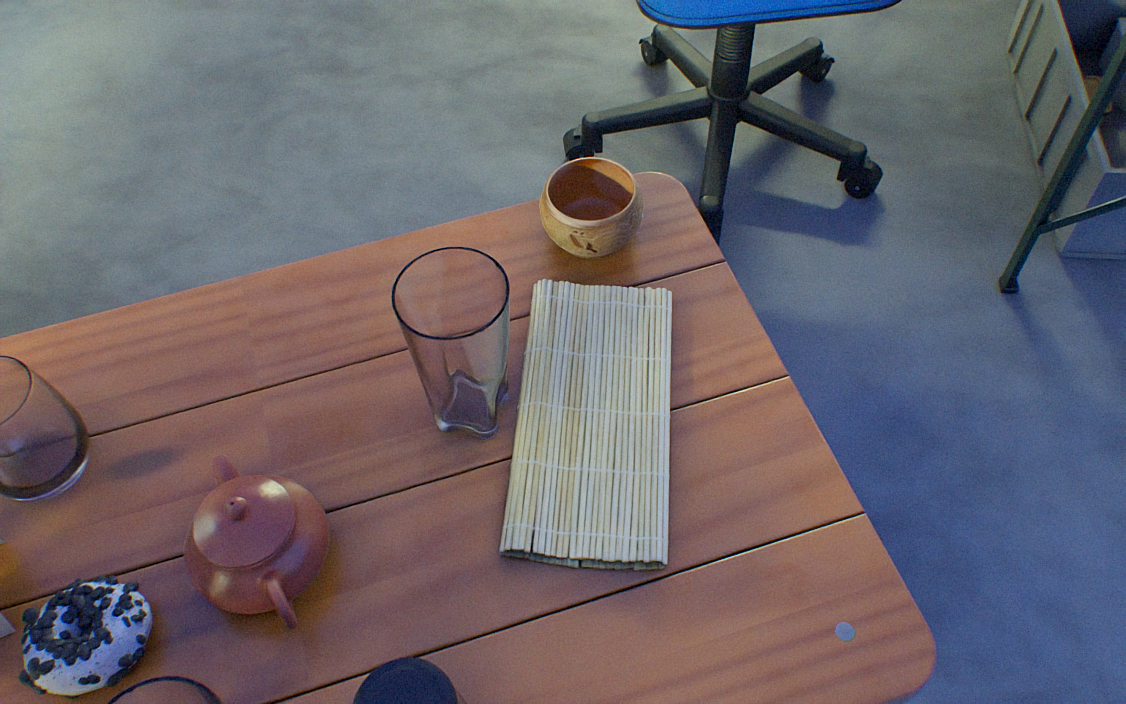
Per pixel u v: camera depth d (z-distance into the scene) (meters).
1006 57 2.149
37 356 0.829
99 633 0.651
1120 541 1.512
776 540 0.711
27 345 0.836
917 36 2.219
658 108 1.937
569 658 0.664
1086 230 1.771
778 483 0.733
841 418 1.657
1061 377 1.686
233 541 0.647
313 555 0.673
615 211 0.886
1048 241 1.860
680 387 0.785
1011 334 1.741
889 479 1.588
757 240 1.891
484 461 0.754
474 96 2.163
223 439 0.775
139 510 0.742
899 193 1.946
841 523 0.713
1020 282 1.807
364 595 0.696
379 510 0.734
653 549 0.693
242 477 0.682
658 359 0.789
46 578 0.713
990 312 1.771
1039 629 1.439
